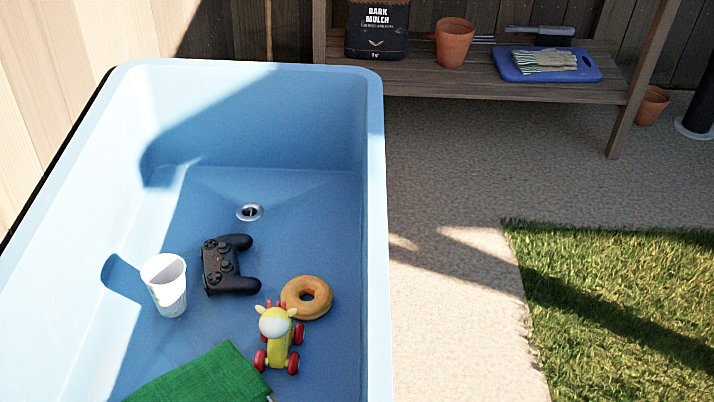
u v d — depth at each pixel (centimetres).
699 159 252.3
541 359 177.3
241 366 109.7
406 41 243.4
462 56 241.6
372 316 86.6
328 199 146.7
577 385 169.9
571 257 206.4
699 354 180.8
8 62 96.5
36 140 106.0
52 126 111.5
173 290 113.5
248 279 122.1
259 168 153.8
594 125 267.6
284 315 102.8
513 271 202.2
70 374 109.2
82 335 114.7
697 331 186.5
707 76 251.3
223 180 150.3
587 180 239.1
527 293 195.5
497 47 254.4
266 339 113.6
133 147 138.1
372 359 81.4
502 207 225.5
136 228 136.9
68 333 108.8
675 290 197.5
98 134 118.6
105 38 133.8
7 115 96.7
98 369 110.3
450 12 268.2
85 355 112.3
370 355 81.8
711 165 249.6
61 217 104.5
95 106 122.3
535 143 255.9
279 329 101.1
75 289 111.0
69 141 118.4
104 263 123.9
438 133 258.4
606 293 193.9
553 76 238.7
